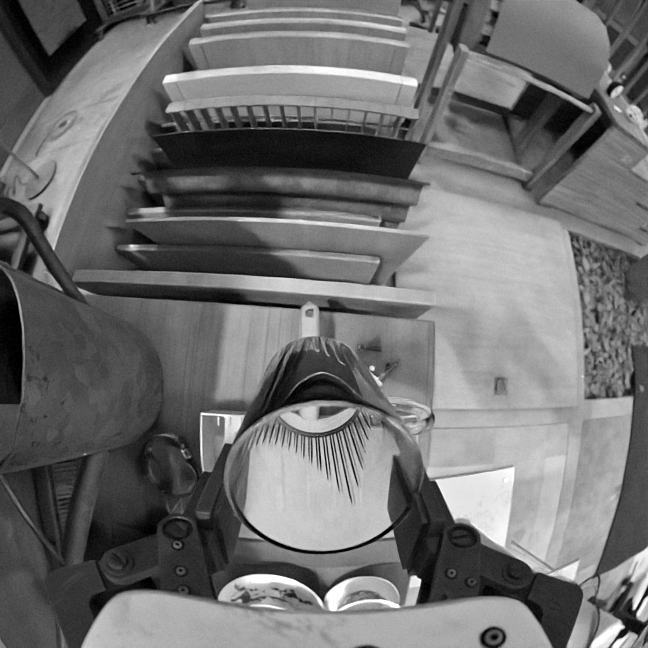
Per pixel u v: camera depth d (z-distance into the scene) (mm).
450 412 1175
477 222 1319
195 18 524
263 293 424
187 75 449
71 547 199
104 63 1571
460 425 1166
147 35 1644
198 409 379
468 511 1086
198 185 467
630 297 1343
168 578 55
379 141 438
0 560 166
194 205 545
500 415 1178
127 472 357
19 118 1311
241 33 481
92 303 398
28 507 267
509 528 1081
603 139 800
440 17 1736
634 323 1317
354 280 629
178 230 450
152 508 349
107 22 1573
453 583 59
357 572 344
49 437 176
